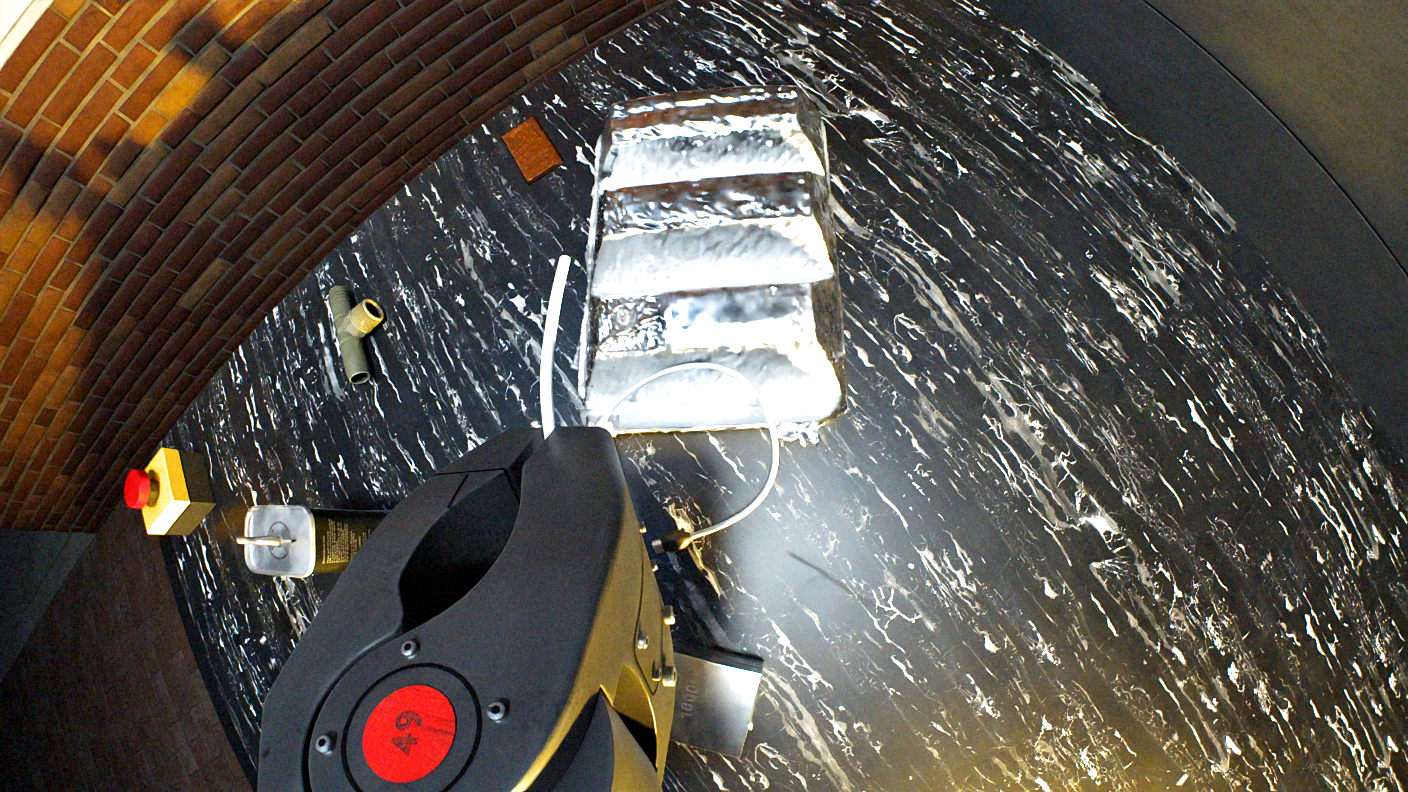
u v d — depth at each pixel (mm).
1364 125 356
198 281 1136
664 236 360
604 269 380
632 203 362
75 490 1205
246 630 375
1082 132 369
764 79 426
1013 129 379
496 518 132
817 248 356
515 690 75
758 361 337
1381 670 208
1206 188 672
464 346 404
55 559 1437
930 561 314
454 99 1283
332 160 1179
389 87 1124
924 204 374
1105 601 285
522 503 116
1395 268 400
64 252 762
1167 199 343
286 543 273
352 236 459
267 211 1152
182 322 1186
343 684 75
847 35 428
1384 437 254
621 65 456
